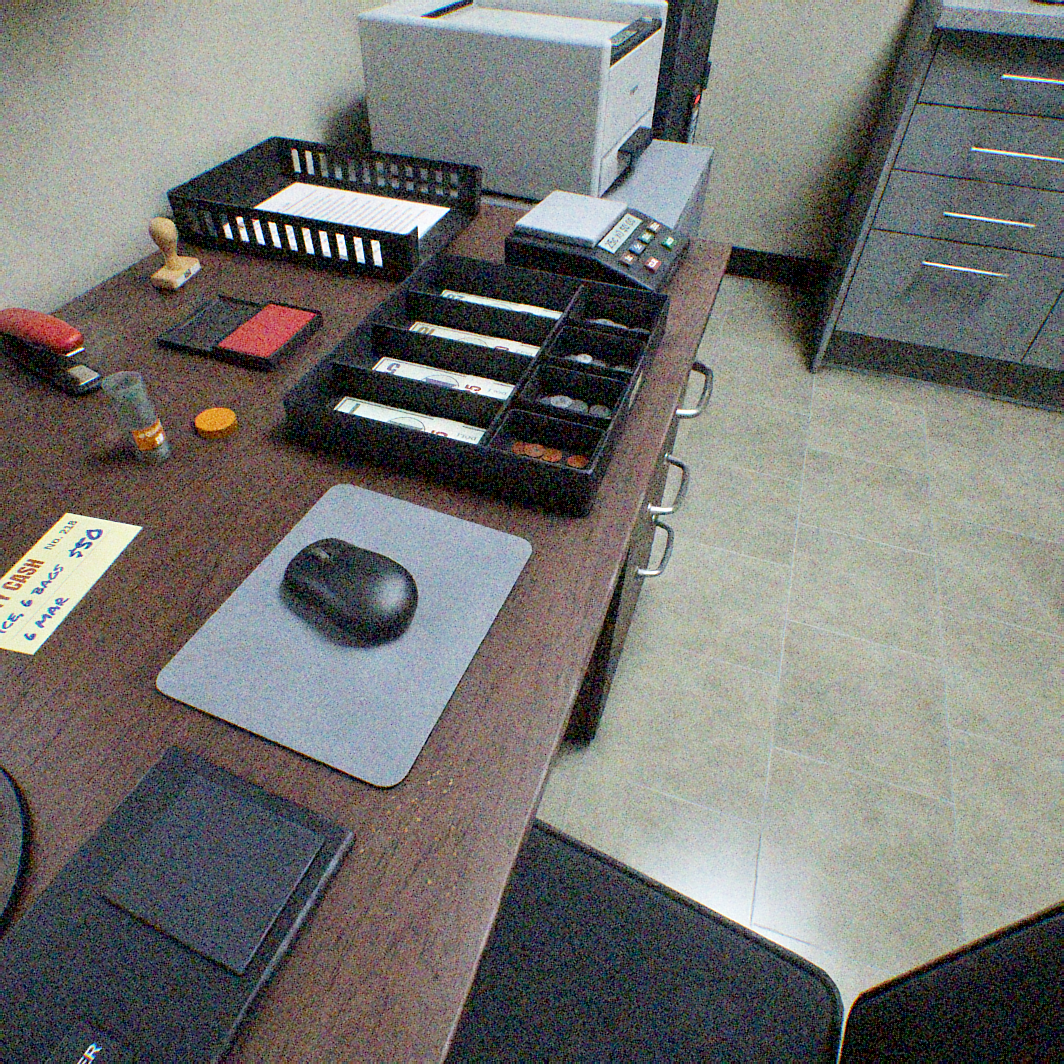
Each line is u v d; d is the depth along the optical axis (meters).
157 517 0.599
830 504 1.739
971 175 1.696
